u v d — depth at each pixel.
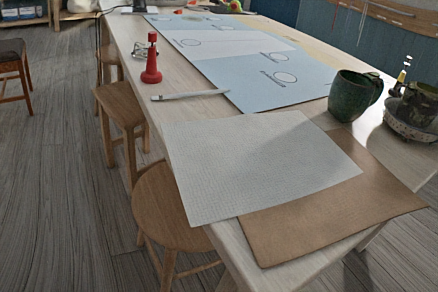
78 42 2.895
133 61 0.672
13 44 1.411
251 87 0.591
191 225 0.266
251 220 0.272
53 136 1.377
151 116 0.458
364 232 0.252
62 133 1.419
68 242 0.808
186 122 0.452
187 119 0.461
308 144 0.415
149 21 1.052
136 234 0.914
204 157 0.371
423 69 1.686
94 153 1.320
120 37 0.846
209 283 0.747
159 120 0.449
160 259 0.821
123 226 0.939
